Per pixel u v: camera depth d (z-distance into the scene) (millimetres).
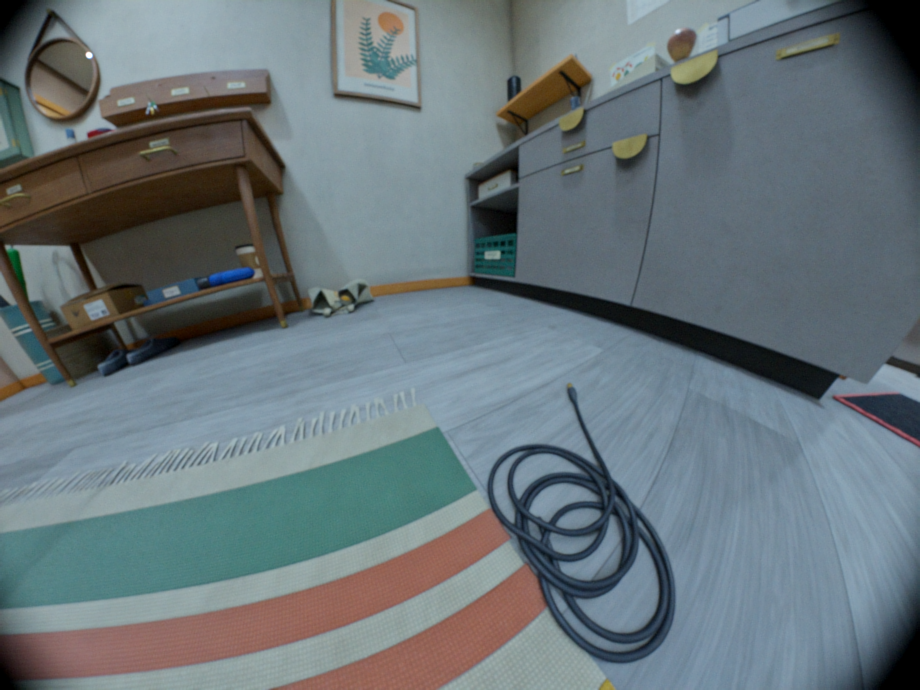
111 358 342
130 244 378
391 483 160
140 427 165
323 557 98
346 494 146
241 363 392
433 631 65
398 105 698
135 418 179
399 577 92
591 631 55
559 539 109
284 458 172
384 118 709
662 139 254
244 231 660
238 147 331
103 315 283
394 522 128
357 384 314
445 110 798
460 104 806
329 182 757
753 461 102
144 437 152
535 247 761
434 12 458
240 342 543
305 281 908
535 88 627
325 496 142
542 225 693
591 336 470
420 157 886
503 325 561
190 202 426
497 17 546
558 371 327
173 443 159
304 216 774
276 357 418
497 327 546
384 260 1067
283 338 547
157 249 461
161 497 95
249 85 351
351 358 402
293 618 60
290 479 151
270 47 322
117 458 109
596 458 168
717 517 80
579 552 95
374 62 530
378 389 301
